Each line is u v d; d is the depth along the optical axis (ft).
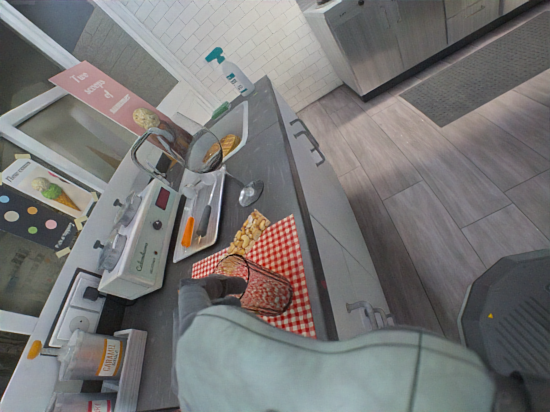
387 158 4.458
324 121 6.590
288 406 0.170
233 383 0.199
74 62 2.591
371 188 4.358
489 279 1.840
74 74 2.136
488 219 2.642
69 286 1.568
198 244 1.479
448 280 2.644
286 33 5.693
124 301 1.963
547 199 2.197
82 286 1.557
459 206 3.028
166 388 1.040
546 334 1.275
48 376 1.181
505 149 2.874
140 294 1.693
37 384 1.100
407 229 3.456
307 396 0.169
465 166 3.241
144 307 1.687
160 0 4.512
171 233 1.943
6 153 6.892
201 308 0.320
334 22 3.957
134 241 1.555
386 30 4.089
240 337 0.232
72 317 1.374
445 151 3.628
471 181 3.062
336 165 5.316
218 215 1.552
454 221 2.980
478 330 1.661
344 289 1.240
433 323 2.487
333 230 1.706
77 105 6.215
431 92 4.496
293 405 0.169
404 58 4.610
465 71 4.104
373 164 4.624
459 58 4.421
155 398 1.044
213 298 0.493
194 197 2.083
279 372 0.191
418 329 0.197
